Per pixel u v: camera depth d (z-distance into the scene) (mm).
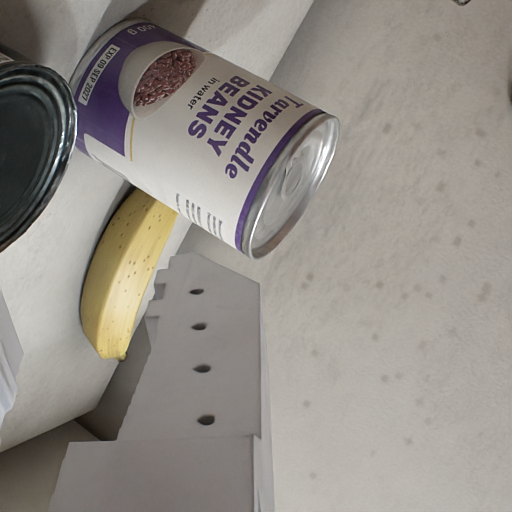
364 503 524
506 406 486
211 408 76
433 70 493
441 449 503
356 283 520
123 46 295
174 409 76
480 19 479
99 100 294
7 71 211
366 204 514
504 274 484
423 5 492
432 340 503
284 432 543
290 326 538
